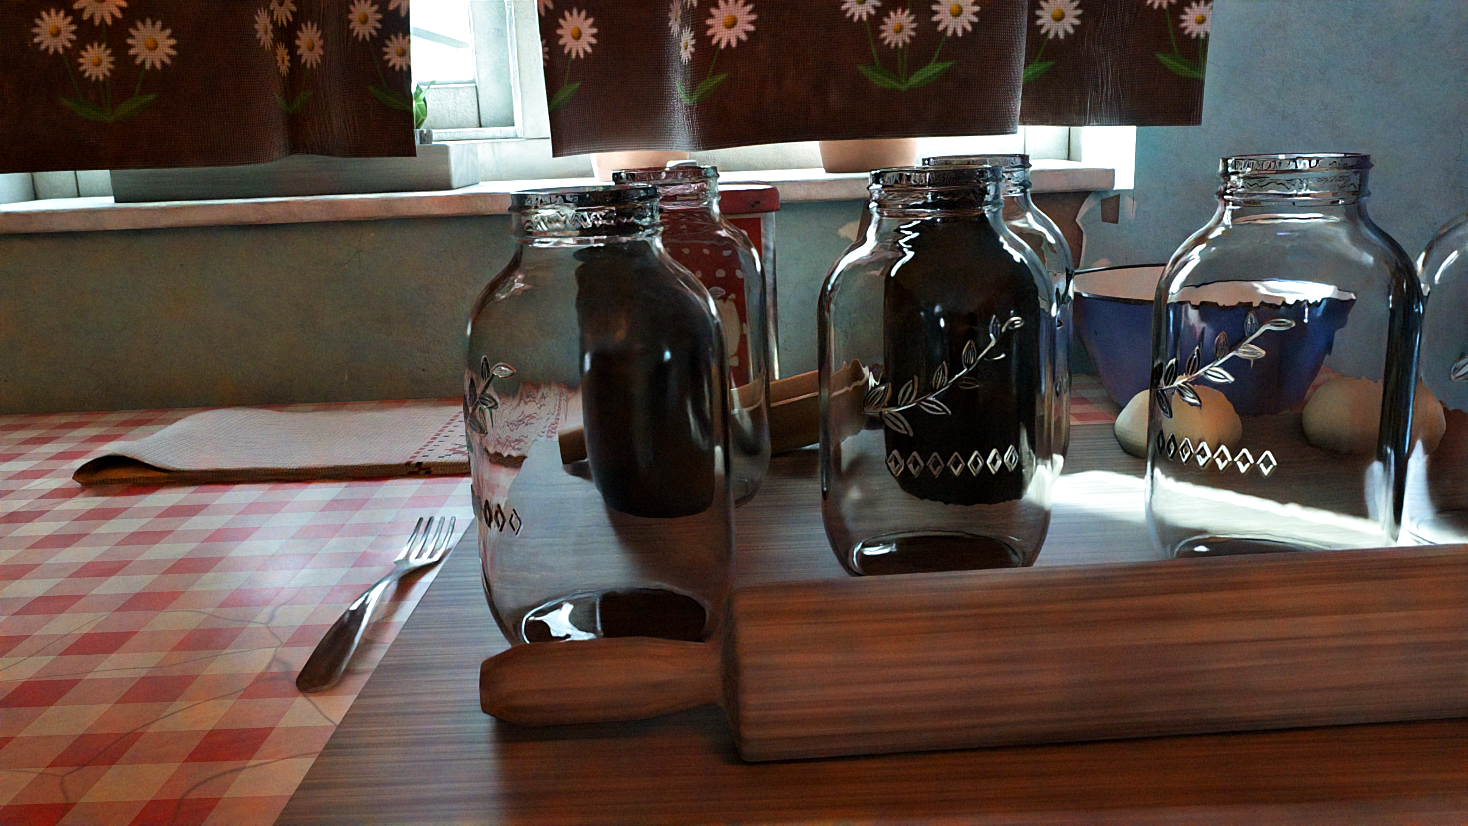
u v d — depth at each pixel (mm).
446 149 1055
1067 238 1048
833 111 941
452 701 436
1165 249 1047
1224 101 1017
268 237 1043
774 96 933
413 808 368
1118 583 378
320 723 467
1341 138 1024
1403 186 1033
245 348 1067
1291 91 1015
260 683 504
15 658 539
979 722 367
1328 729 393
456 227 1041
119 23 933
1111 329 843
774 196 806
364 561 644
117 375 1072
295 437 893
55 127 945
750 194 801
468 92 1290
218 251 1046
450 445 848
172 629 564
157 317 1060
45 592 618
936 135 949
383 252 1046
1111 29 980
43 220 1020
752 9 915
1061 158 1224
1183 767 374
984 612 370
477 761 394
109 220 1021
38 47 930
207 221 1021
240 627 563
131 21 931
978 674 363
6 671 525
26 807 416
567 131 985
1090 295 841
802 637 364
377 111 957
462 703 435
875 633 365
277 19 1014
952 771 377
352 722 424
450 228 1041
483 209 1019
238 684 504
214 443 876
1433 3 998
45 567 655
